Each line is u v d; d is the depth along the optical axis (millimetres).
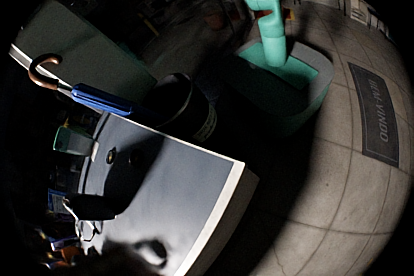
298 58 410
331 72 323
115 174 225
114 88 338
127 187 196
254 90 453
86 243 219
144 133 221
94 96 212
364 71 391
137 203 174
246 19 1154
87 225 236
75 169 1605
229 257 489
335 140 471
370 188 254
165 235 136
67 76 196
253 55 505
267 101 416
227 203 125
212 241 151
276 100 402
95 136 354
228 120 798
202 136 442
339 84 520
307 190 472
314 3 828
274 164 596
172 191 156
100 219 135
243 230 533
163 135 198
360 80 417
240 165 134
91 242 206
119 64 321
